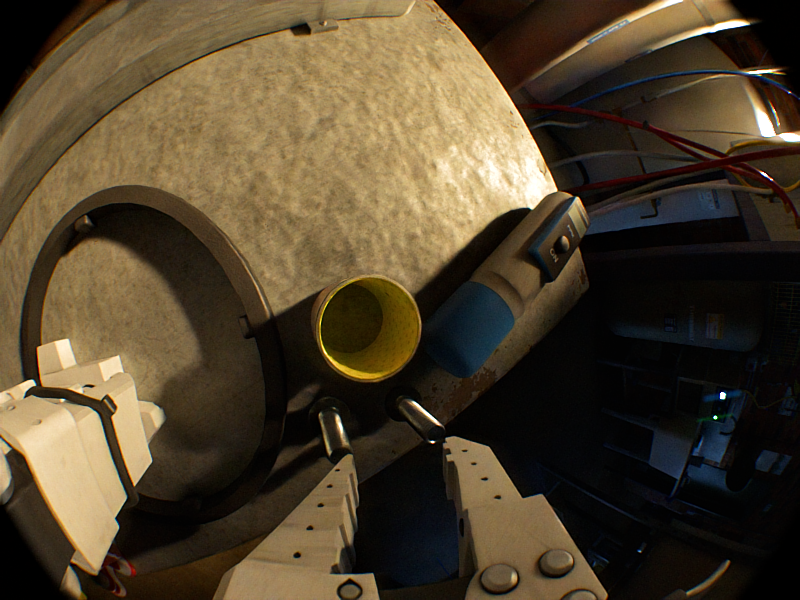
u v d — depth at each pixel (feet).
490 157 0.607
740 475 1.994
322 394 0.483
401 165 0.520
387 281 0.349
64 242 0.231
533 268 0.490
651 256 0.819
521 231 0.538
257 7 0.266
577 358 4.975
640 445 5.250
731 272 0.487
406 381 0.547
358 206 0.492
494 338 0.461
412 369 0.550
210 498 0.379
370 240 0.505
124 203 0.280
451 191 0.567
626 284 3.966
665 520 9.673
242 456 0.423
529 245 0.505
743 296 1.771
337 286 0.325
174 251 0.367
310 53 0.421
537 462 4.629
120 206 0.288
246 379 0.429
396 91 0.505
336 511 0.188
